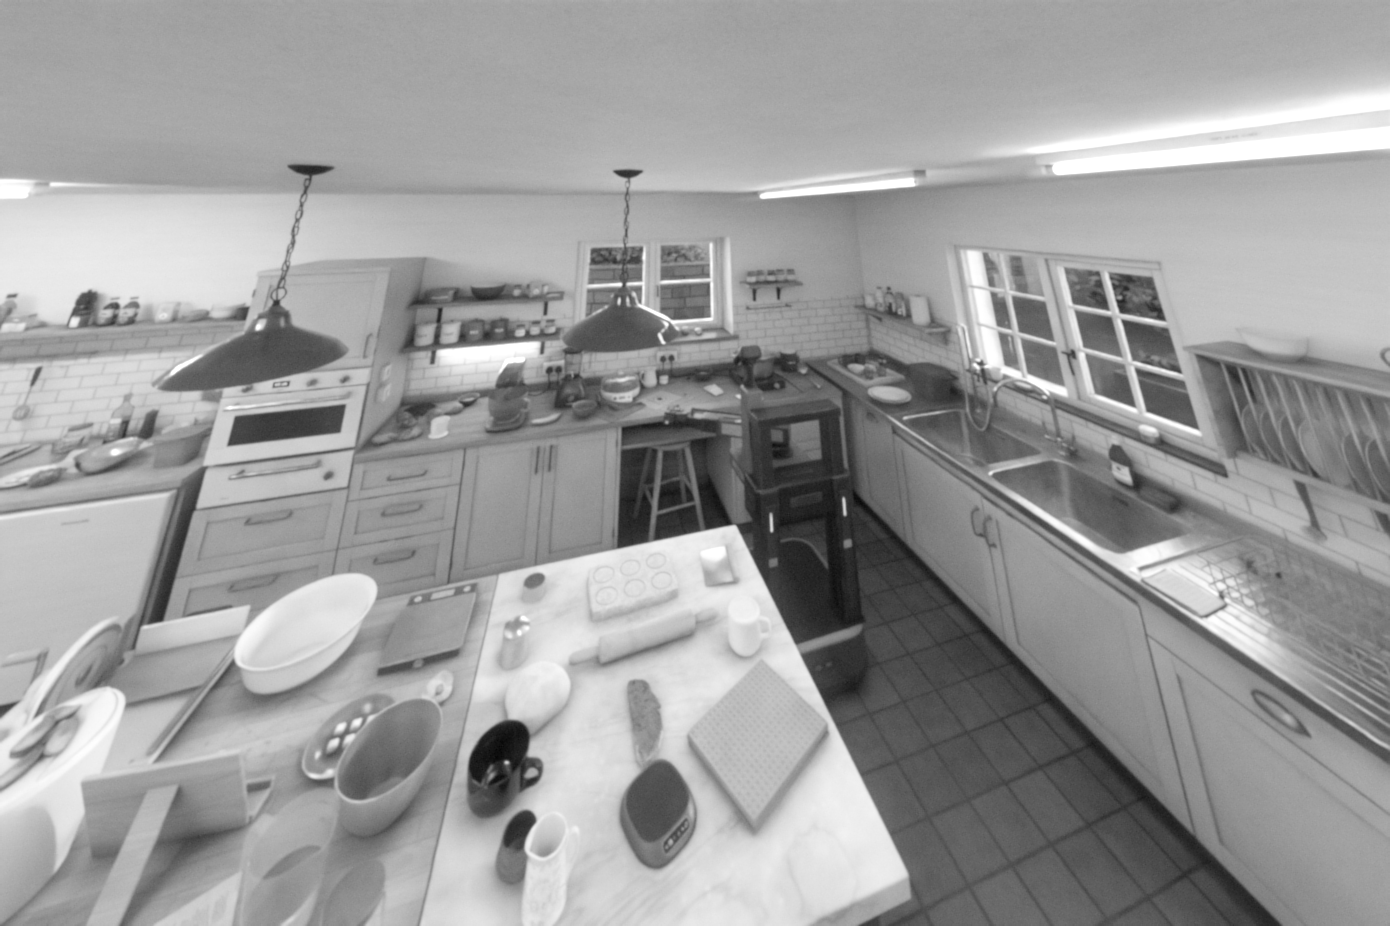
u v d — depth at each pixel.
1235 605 1.325
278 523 2.064
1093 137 0.891
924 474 2.304
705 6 0.304
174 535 1.976
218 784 0.840
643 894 0.772
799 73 0.455
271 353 1.051
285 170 1.377
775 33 0.352
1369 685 1.101
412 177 1.686
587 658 1.159
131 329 2.376
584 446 2.465
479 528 2.246
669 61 0.415
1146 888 1.231
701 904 0.760
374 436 2.345
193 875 0.800
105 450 2.150
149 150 0.935
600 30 0.343
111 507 1.912
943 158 1.234
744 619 1.208
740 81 0.481
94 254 2.598
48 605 1.791
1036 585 1.731
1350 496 1.277
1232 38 0.372
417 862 0.813
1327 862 1.053
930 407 2.656
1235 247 1.677
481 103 0.566
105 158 1.054
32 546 1.824
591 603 1.321
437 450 2.274
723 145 0.948
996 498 1.926
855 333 3.674
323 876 0.797
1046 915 1.185
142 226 2.691
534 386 2.961
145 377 2.496
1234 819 1.198
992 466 2.043
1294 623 1.203
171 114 0.609
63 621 1.789
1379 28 0.354
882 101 0.577
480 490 2.291
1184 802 1.288
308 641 1.226
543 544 2.289
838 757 0.962
